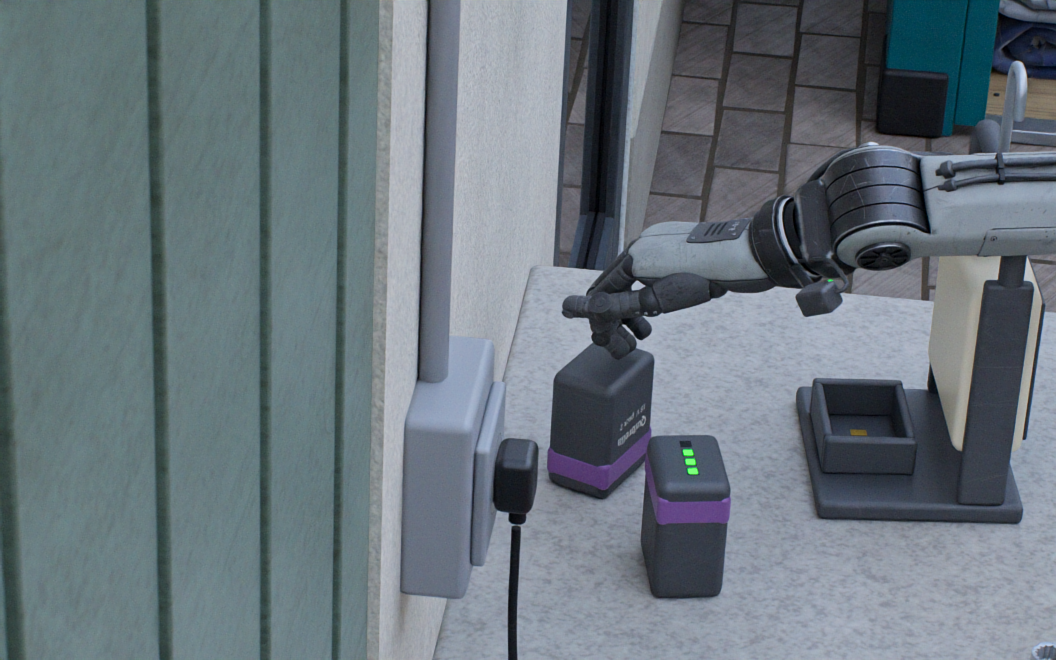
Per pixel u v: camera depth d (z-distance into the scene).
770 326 2.511
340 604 1.672
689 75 4.824
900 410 2.319
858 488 2.274
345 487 1.643
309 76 1.396
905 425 2.298
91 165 1.002
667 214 4.410
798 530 2.251
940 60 4.607
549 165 2.681
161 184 1.100
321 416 1.560
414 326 1.820
